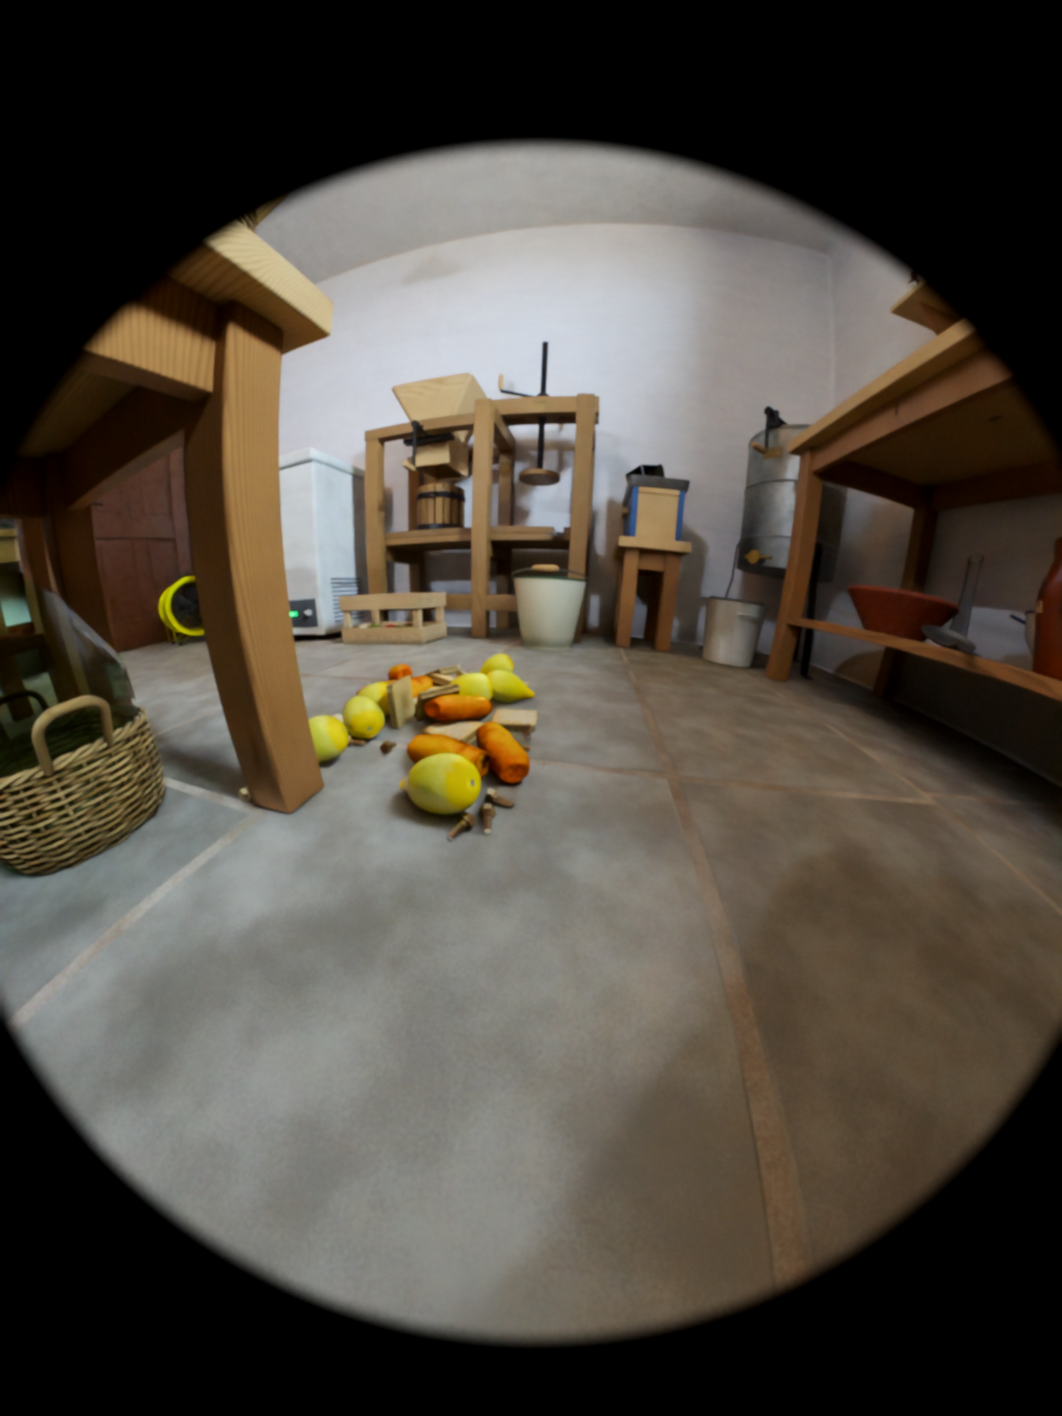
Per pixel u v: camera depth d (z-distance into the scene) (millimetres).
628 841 308
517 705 650
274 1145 88
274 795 301
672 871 272
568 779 407
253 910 204
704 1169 92
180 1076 98
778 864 275
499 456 1499
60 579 248
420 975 182
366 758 431
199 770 369
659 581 1598
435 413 1199
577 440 1113
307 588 1344
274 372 182
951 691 740
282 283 129
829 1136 92
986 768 473
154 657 1290
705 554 1591
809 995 162
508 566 1725
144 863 217
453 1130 110
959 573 674
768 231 721
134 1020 112
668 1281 55
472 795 309
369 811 329
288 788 304
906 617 604
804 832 316
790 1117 105
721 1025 155
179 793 319
